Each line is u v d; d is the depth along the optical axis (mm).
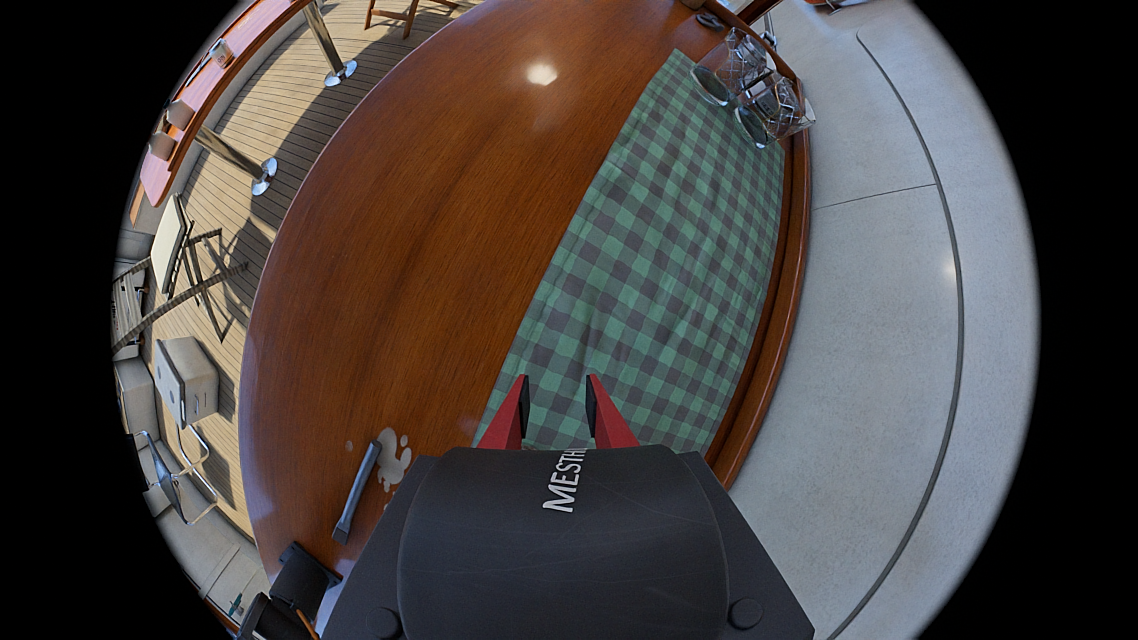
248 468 122
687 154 260
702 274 268
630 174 235
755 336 300
